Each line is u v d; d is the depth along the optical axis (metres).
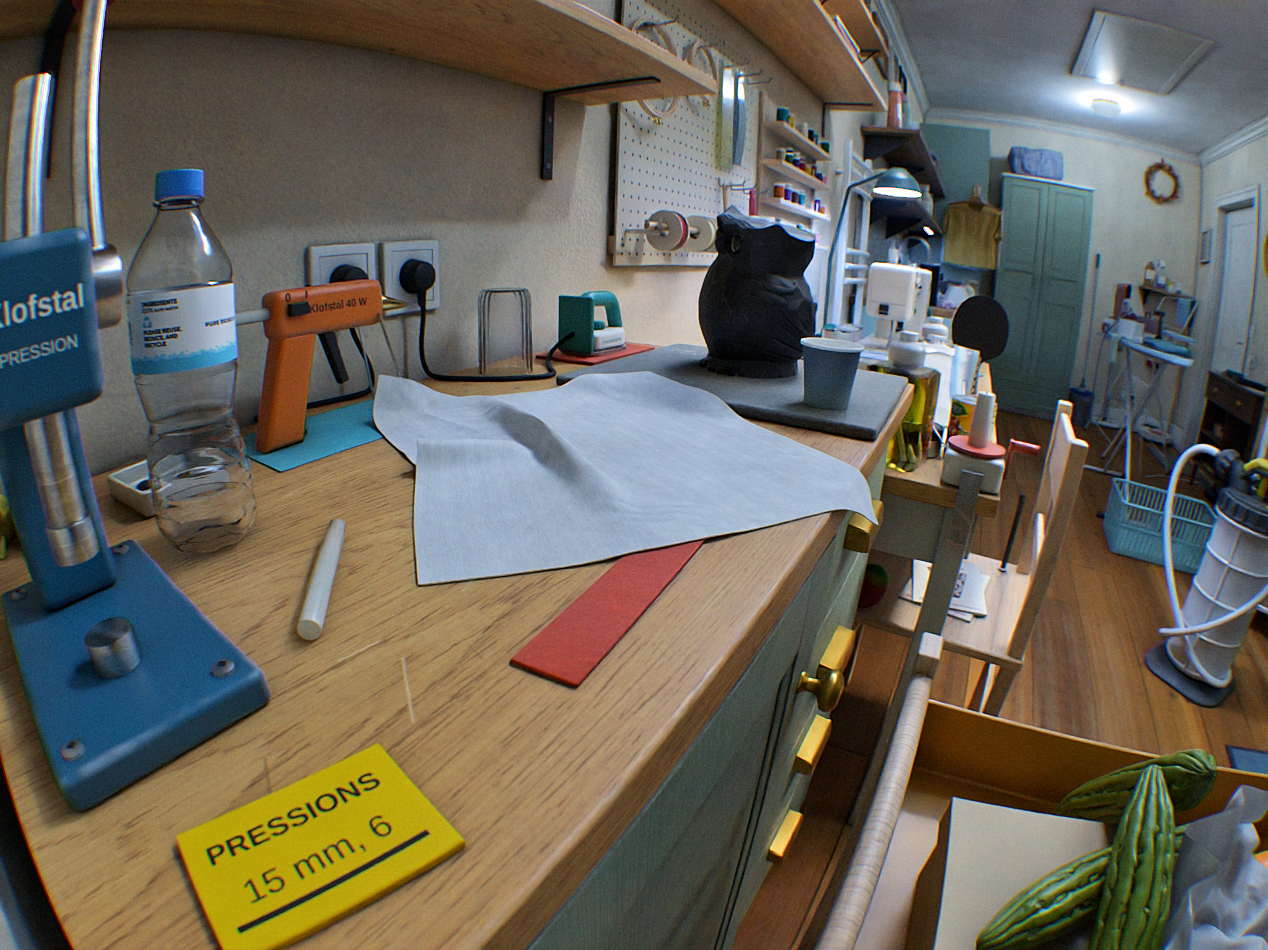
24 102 0.093
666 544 0.315
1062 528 0.817
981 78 3.418
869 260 2.993
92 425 0.384
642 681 0.220
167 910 0.103
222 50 0.382
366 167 0.567
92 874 0.102
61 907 0.087
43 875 0.093
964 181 4.056
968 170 4.008
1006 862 0.244
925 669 0.344
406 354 0.687
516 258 0.810
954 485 0.809
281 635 0.228
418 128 0.608
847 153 2.037
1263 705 1.176
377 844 0.139
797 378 0.693
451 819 0.155
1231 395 2.520
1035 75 3.037
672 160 1.069
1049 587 1.975
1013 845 0.253
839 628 0.725
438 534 0.321
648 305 1.147
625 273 1.054
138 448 0.427
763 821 0.479
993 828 0.267
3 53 0.197
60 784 0.114
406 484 0.389
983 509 0.783
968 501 0.791
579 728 0.195
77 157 0.146
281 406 0.434
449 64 0.598
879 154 2.516
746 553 0.317
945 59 3.228
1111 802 0.253
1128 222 3.899
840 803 1.153
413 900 0.127
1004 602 1.077
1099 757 0.324
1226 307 3.172
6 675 0.162
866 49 1.952
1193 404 3.670
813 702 0.715
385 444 0.464
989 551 2.256
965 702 1.433
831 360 0.540
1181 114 2.634
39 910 0.130
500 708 0.202
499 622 0.251
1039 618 1.787
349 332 0.609
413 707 0.198
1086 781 0.332
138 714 0.150
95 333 0.133
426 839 0.143
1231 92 1.907
